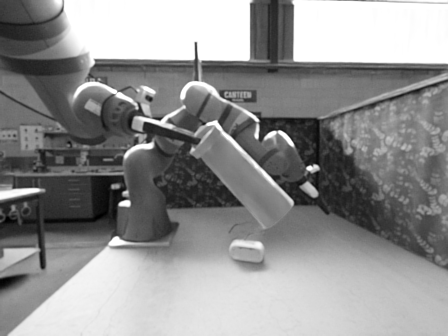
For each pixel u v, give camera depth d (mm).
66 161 3966
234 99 4048
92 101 472
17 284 1841
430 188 736
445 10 4269
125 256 792
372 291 580
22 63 325
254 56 4162
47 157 3942
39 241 2064
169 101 3990
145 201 907
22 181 3348
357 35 4212
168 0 3969
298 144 1497
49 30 308
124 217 955
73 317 497
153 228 919
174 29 4021
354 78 4147
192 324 474
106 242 2723
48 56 330
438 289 586
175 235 991
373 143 994
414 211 795
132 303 542
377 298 553
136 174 872
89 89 493
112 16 3947
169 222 998
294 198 1525
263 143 783
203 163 1467
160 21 3998
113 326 470
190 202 1483
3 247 2587
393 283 615
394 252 805
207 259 764
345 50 4218
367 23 4205
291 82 4086
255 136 729
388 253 797
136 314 505
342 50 4215
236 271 685
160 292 584
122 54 4002
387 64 4190
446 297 554
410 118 806
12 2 262
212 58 4123
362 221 1069
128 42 3993
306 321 479
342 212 1228
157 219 929
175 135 395
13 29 283
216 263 735
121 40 3984
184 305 533
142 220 901
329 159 1373
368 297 557
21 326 472
